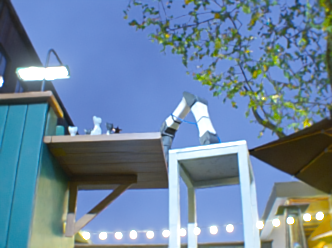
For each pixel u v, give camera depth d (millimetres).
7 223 1588
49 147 1835
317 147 4853
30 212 1604
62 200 1986
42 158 1754
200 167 1973
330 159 5105
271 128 13066
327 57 11365
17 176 1684
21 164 1709
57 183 1929
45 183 1773
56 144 1809
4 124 1811
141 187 2226
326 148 4919
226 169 1994
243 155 1748
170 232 1677
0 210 1617
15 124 1806
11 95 1839
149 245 3561
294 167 5005
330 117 3919
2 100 1848
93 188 2245
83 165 1993
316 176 5278
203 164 1945
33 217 1615
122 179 2077
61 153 1879
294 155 4825
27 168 1698
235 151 1768
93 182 2082
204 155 1799
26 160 1716
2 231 1574
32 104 1848
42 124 1794
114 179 2081
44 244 1709
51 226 1810
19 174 1687
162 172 2056
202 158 1813
